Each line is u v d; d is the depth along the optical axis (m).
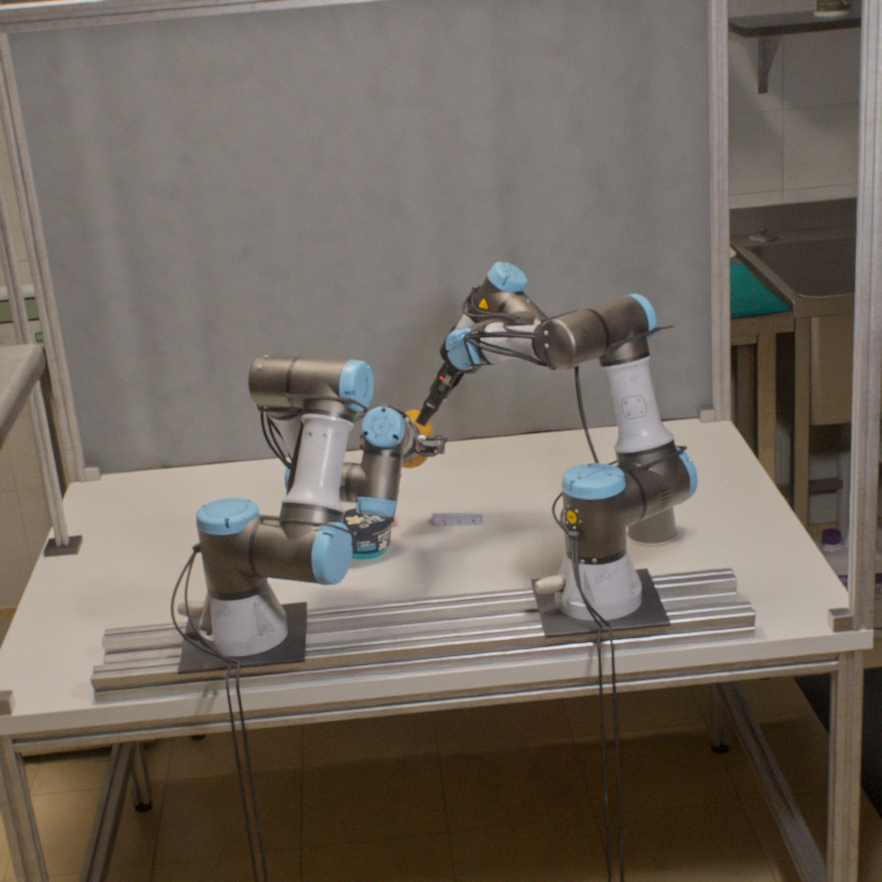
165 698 2.206
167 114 2.790
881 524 4.188
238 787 3.338
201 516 2.173
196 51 2.748
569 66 2.799
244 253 2.890
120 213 2.854
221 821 3.225
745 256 3.661
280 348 2.967
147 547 2.696
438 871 3.013
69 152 2.801
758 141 3.776
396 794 3.268
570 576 2.235
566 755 3.355
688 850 3.014
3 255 2.505
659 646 2.236
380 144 2.831
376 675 2.221
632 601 2.236
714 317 2.965
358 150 2.830
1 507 3.985
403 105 2.808
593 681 2.256
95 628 2.425
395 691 2.220
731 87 3.721
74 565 2.650
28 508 3.992
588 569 2.217
